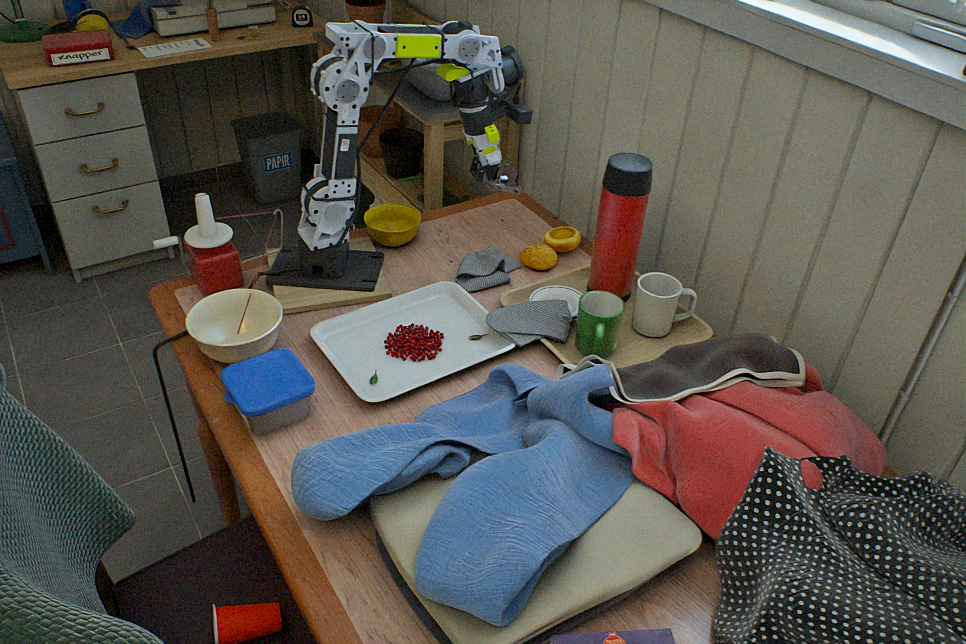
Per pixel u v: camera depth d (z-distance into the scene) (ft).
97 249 8.870
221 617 3.868
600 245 4.828
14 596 2.446
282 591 4.232
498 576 2.866
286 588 4.248
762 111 4.561
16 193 8.472
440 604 3.018
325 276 5.003
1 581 2.501
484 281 5.101
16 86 7.507
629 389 4.021
